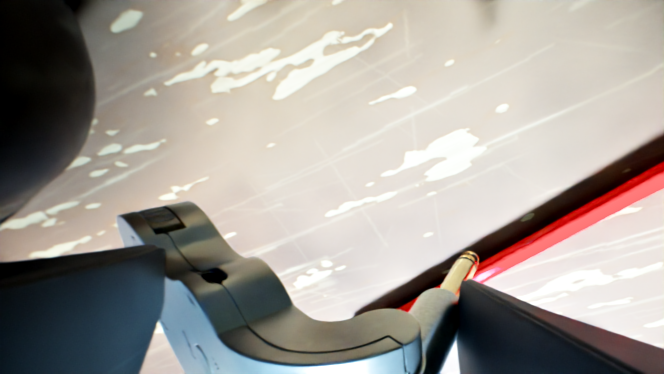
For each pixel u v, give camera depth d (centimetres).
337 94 16.2
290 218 18.7
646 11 13.9
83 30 16.8
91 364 6.7
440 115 16.0
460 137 16.2
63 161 13.5
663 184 15.1
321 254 19.3
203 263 9.4
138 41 16.6
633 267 17.4
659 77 14.5
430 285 19.1
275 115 16.9
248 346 7.4
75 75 13.6
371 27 15.1
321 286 20.1
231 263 8.7
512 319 7.6
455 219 17.6
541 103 15.3
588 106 15.1
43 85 12.4
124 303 7.4
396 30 15.0
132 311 7.7
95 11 16.4
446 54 15.1
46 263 6.2
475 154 16.4
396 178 17.2
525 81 15.1
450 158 16.6
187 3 15.8
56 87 12.8
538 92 15.2
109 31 16.6
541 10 14.2
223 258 9.6
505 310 7.9
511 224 17.3
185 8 15.9
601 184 16.2
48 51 12.8
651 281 17.5
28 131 12.0
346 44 15.5
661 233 16.7
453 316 10.1
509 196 16.9
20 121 11.8
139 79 17.2
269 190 18.3
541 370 6.7
